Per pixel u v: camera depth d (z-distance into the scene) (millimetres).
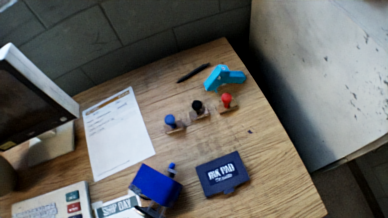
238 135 540
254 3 675
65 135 603
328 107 497
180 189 440
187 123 580
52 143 595
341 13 333
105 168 541
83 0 493
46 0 439
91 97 687
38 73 407
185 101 619
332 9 352
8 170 498
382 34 287
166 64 709
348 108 417
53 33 532
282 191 448
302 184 446
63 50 600
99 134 602
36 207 476
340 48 378
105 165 546
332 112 485
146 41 717
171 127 556
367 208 915
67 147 579
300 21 478
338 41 376
